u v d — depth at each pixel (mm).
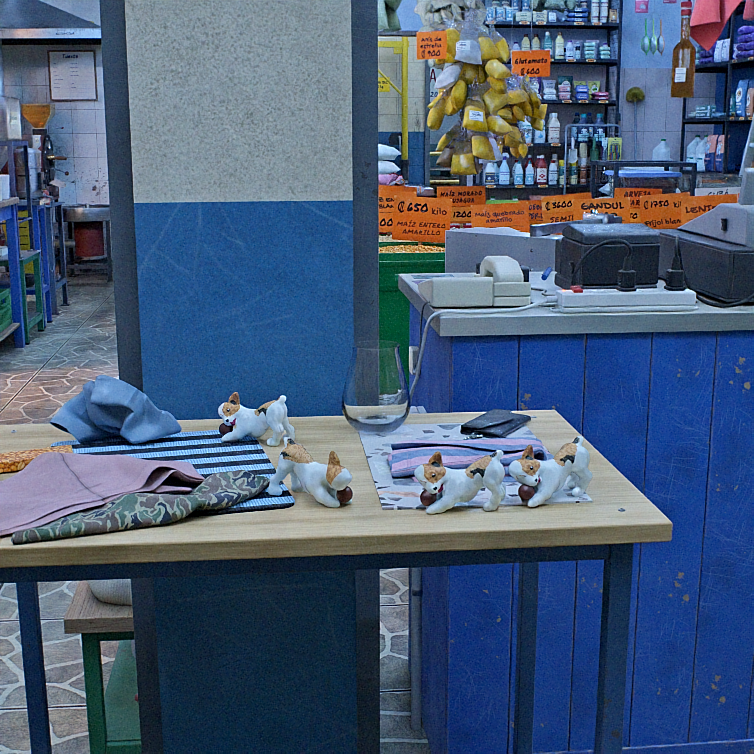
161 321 1546
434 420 1541
